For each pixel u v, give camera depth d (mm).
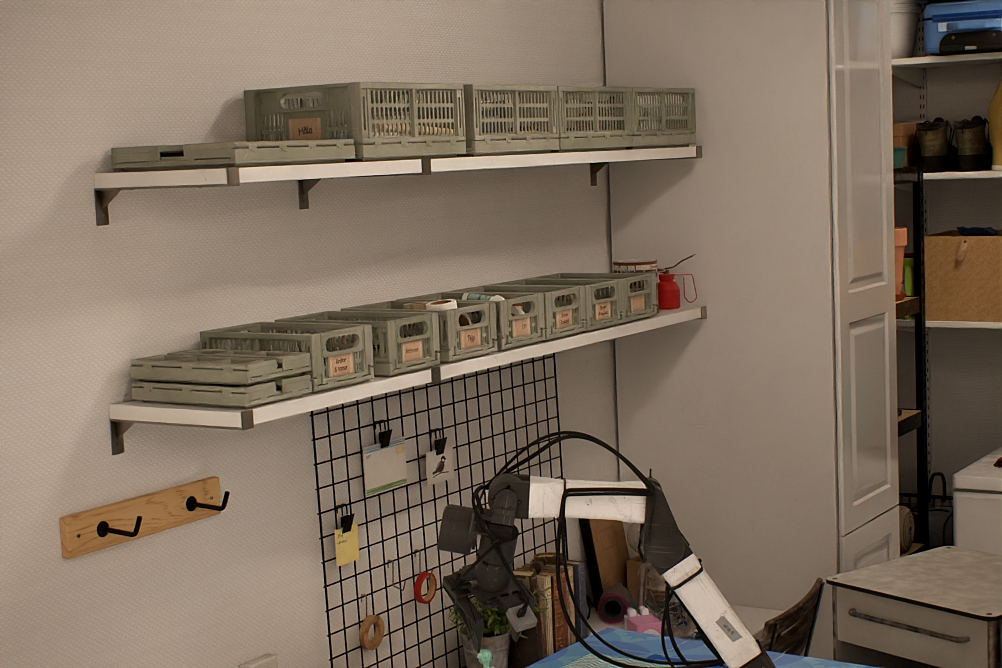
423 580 3664
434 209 3745
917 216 5289
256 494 3261
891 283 4395
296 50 3332
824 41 4035
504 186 3986
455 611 3733
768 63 4117
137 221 2976
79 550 2853
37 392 2791
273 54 3274
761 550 4275
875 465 4327
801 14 4058
